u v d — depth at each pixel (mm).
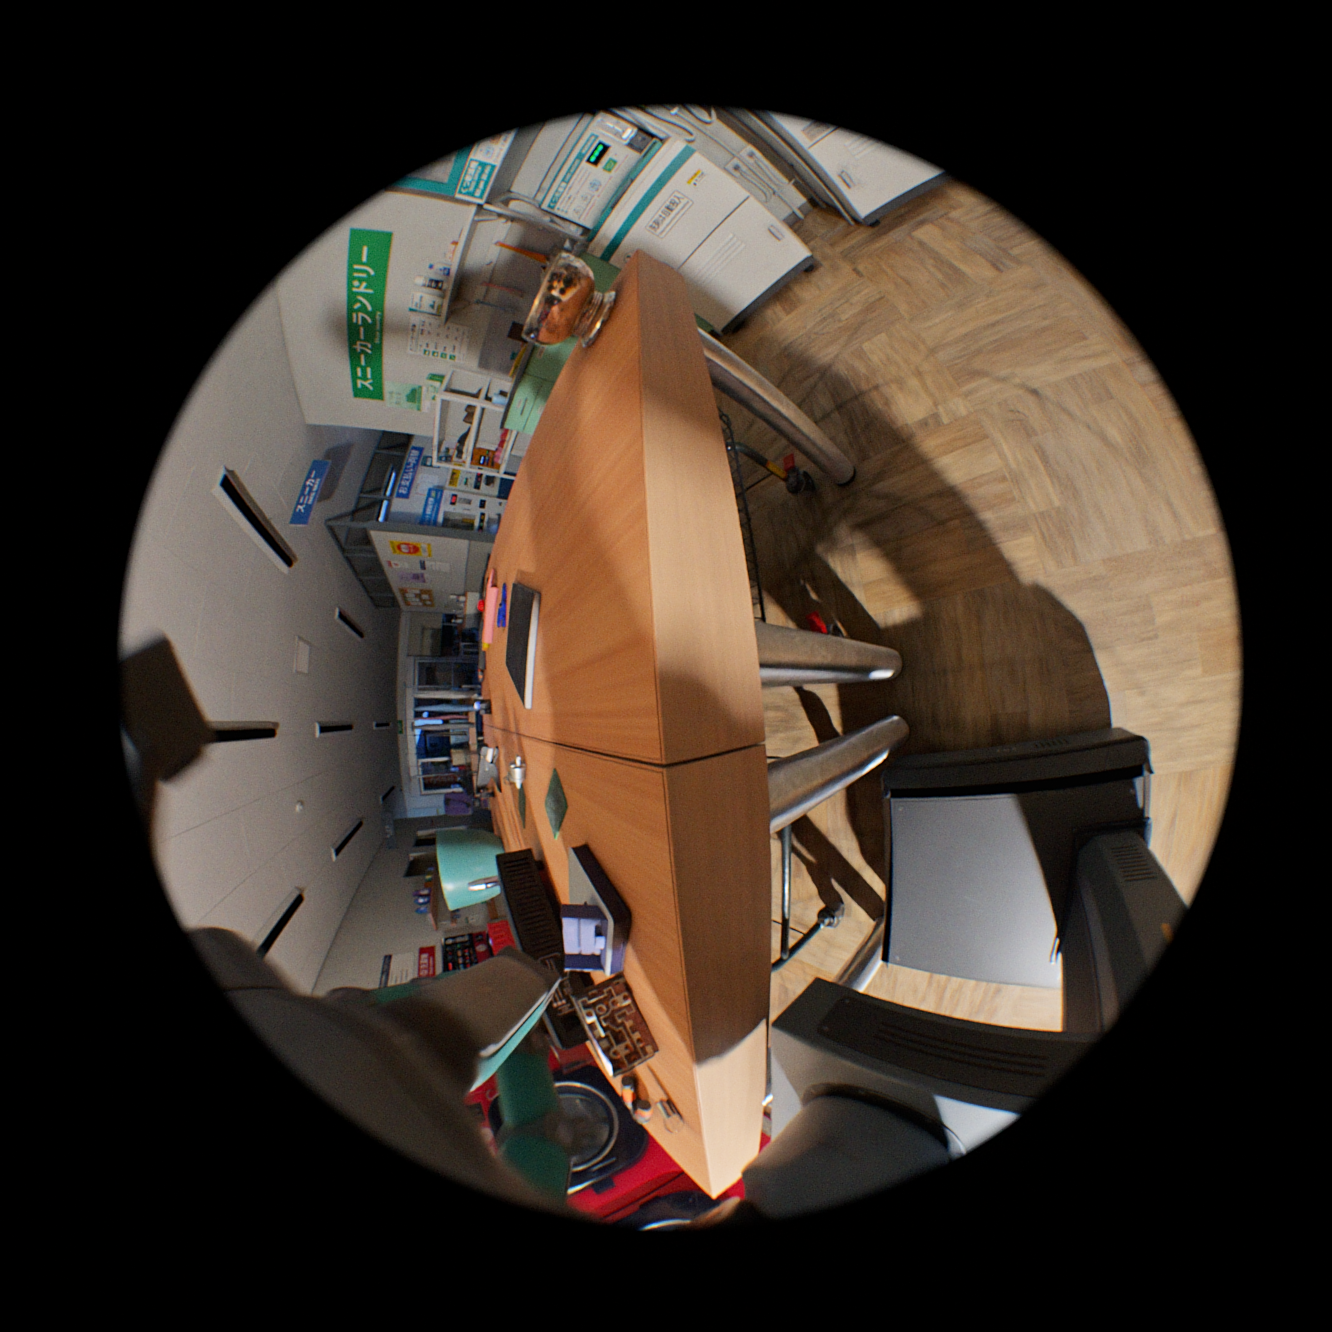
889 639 733
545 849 426
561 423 417
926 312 473
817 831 874
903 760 600
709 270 748
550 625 364
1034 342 282
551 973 61
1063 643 399
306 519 1322
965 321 399
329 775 2328
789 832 607
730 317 982
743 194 409
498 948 1499
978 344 401
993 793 359
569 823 319
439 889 2816
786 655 349
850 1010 171
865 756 467
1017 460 425
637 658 200
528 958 63
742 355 1077
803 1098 132
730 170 431
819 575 894
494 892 867
